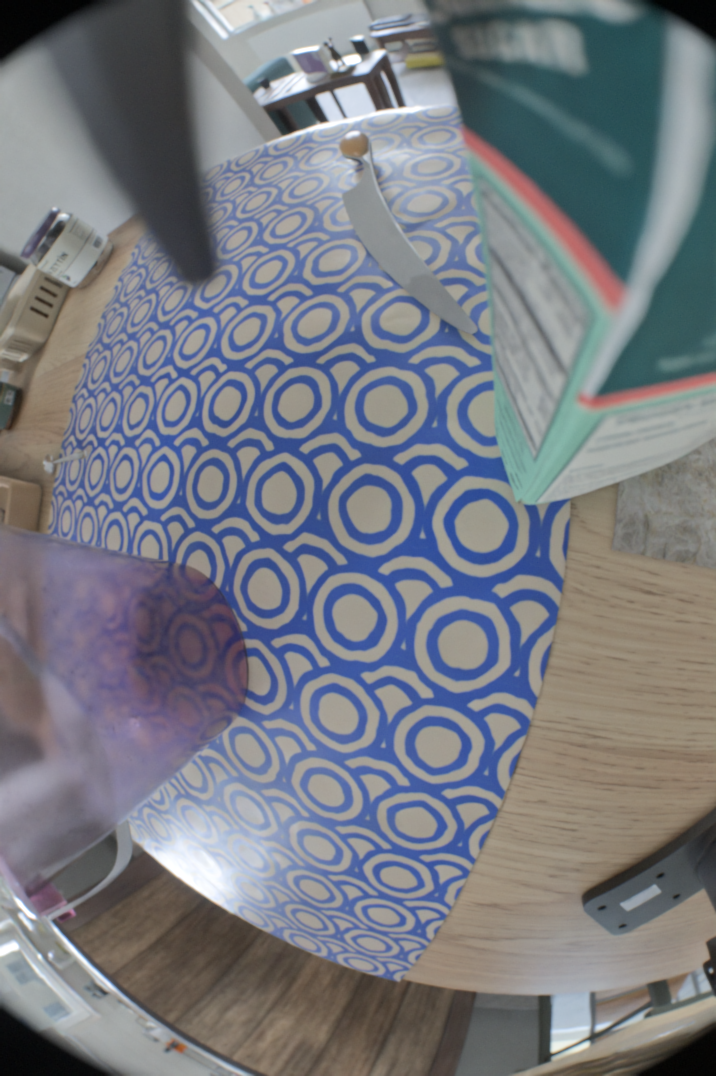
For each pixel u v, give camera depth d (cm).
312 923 16.7
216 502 19.9
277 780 17.9
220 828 19.4
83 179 62.2
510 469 13.4
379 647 16.4
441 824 14.7
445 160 16.4
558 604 13.9
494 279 5.2
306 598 17.7
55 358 32.6
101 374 26.3
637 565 12.9
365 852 15.9
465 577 15.3
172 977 28.5
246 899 18.7
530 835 13.2
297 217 19.9
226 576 19.4
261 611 18.5
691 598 11.9
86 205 77.9
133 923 39.0
